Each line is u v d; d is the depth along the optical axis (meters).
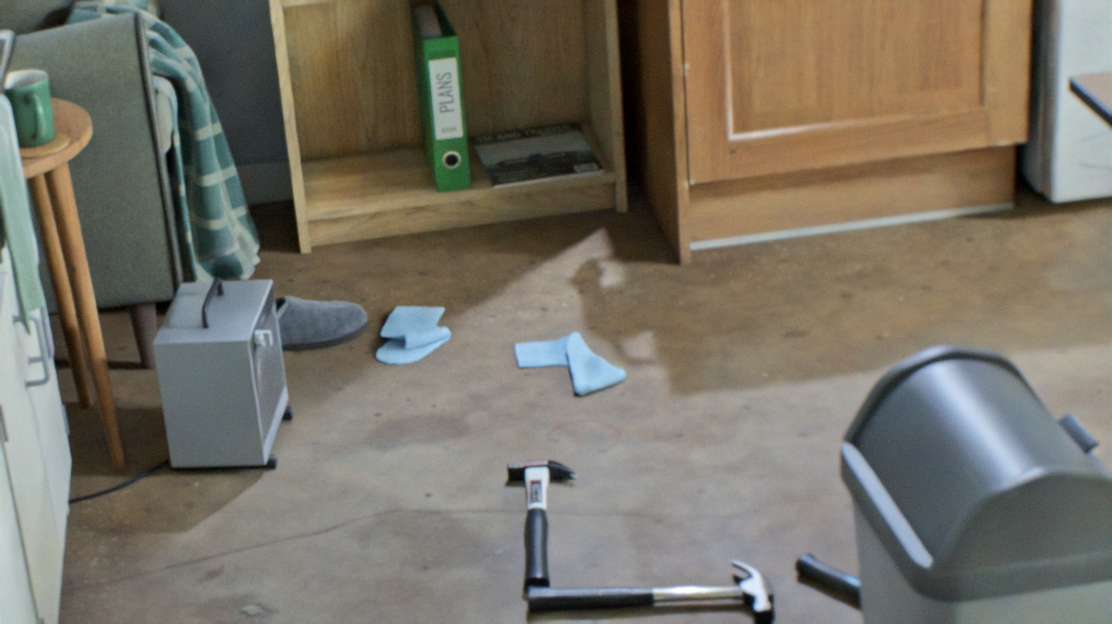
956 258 3.854
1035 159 3.960
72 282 3.400
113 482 3.505
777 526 3.144
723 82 3.823
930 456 2.368
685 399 3.516
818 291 3.805
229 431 3.439
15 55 3.565
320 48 4.337
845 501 3.181
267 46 4.352
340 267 4.148
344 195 4.241
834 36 3.795
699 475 3.298
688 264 3.969
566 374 3.644
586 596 2.999
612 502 3.259
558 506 3.268
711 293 3.850
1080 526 2.255
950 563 2.263
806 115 3.860
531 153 4.288
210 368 3.395
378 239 4.244
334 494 3.383
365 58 4.349
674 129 3.858
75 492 3.491
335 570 3.185
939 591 2.282
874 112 3.864
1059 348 3.514
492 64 4.363
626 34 4.237
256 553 3.255
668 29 3.792
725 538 3.132
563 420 3.504
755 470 3.291
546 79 4.380
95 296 3.756
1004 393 2.412
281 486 3.426
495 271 4.045
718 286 3.872
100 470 3.546
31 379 3.040
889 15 3.783
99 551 3.317
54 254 3.608
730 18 3.782
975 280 3.768
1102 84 2.495
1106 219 3.920
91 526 3.387
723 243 4.022
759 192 3.984
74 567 3.284
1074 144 3.862
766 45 3.798
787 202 3.994
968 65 3.829
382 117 4.402
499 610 3.039
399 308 3.943
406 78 4.369
